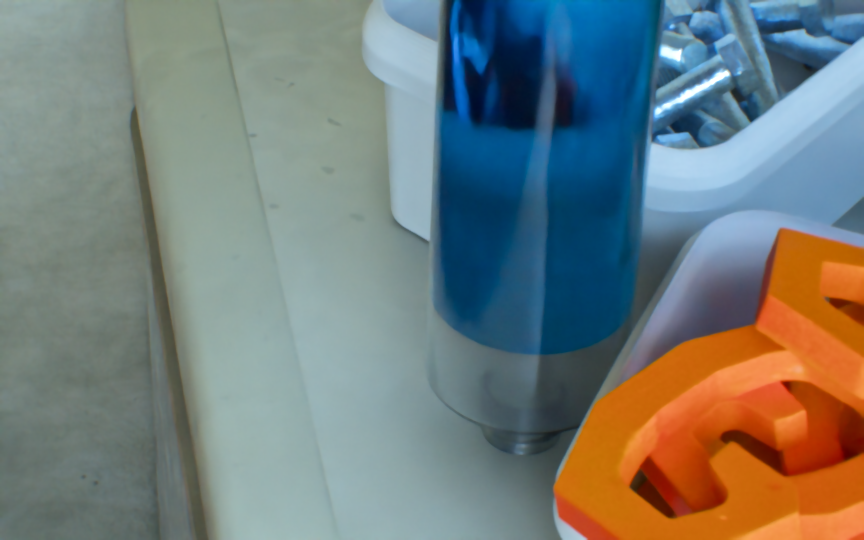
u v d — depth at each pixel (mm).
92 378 1230
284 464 729
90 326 1209
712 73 788
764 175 741
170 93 881
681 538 562
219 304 788
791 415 604
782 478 572
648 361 665
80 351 1218
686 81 790
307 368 766
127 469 1272
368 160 855
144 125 883
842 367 578
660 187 723
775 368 611
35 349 1211
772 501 566
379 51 773
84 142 1141
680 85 790
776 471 618
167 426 950
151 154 863
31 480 1264
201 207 828
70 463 1262
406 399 756
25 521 1281
